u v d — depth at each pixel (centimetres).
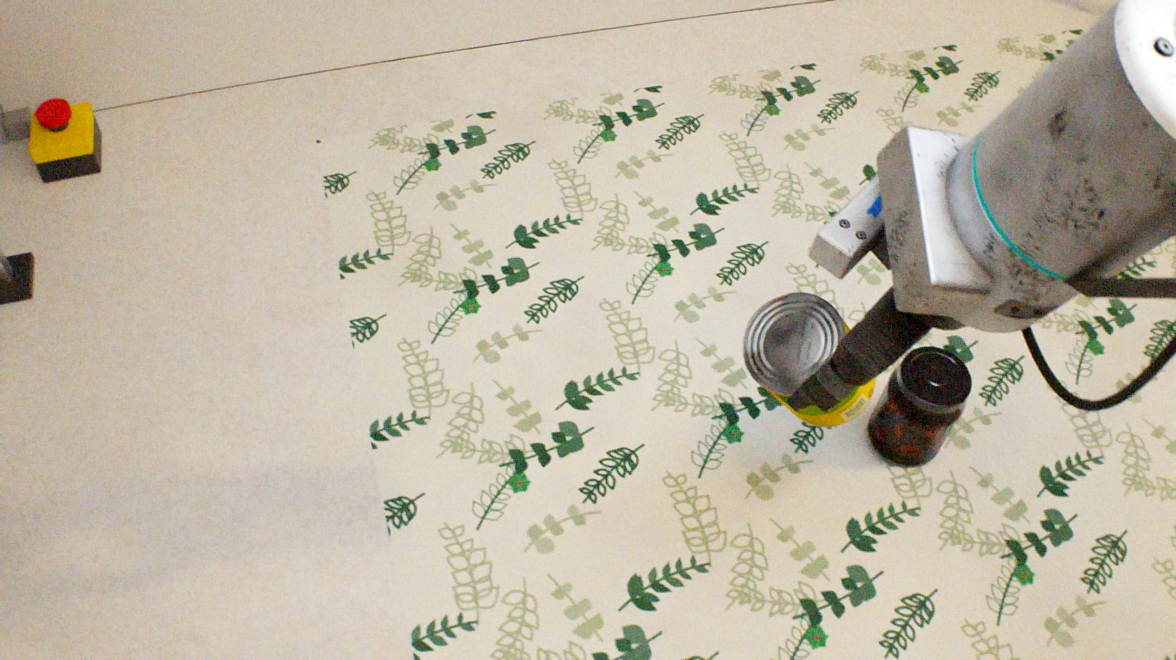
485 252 114.5
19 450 97.2
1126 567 95.8
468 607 90.8
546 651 88.9
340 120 125.7
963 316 55.2
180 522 94.0
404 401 102.8
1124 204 43.8
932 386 93.8
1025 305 52.8
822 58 137.1
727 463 100.6
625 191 120.9
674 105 129.9
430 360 105.8
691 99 130.8
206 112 125.6
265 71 128.2
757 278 114.3
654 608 91.7
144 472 96.7
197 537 93.2
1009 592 94.0
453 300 110.4
